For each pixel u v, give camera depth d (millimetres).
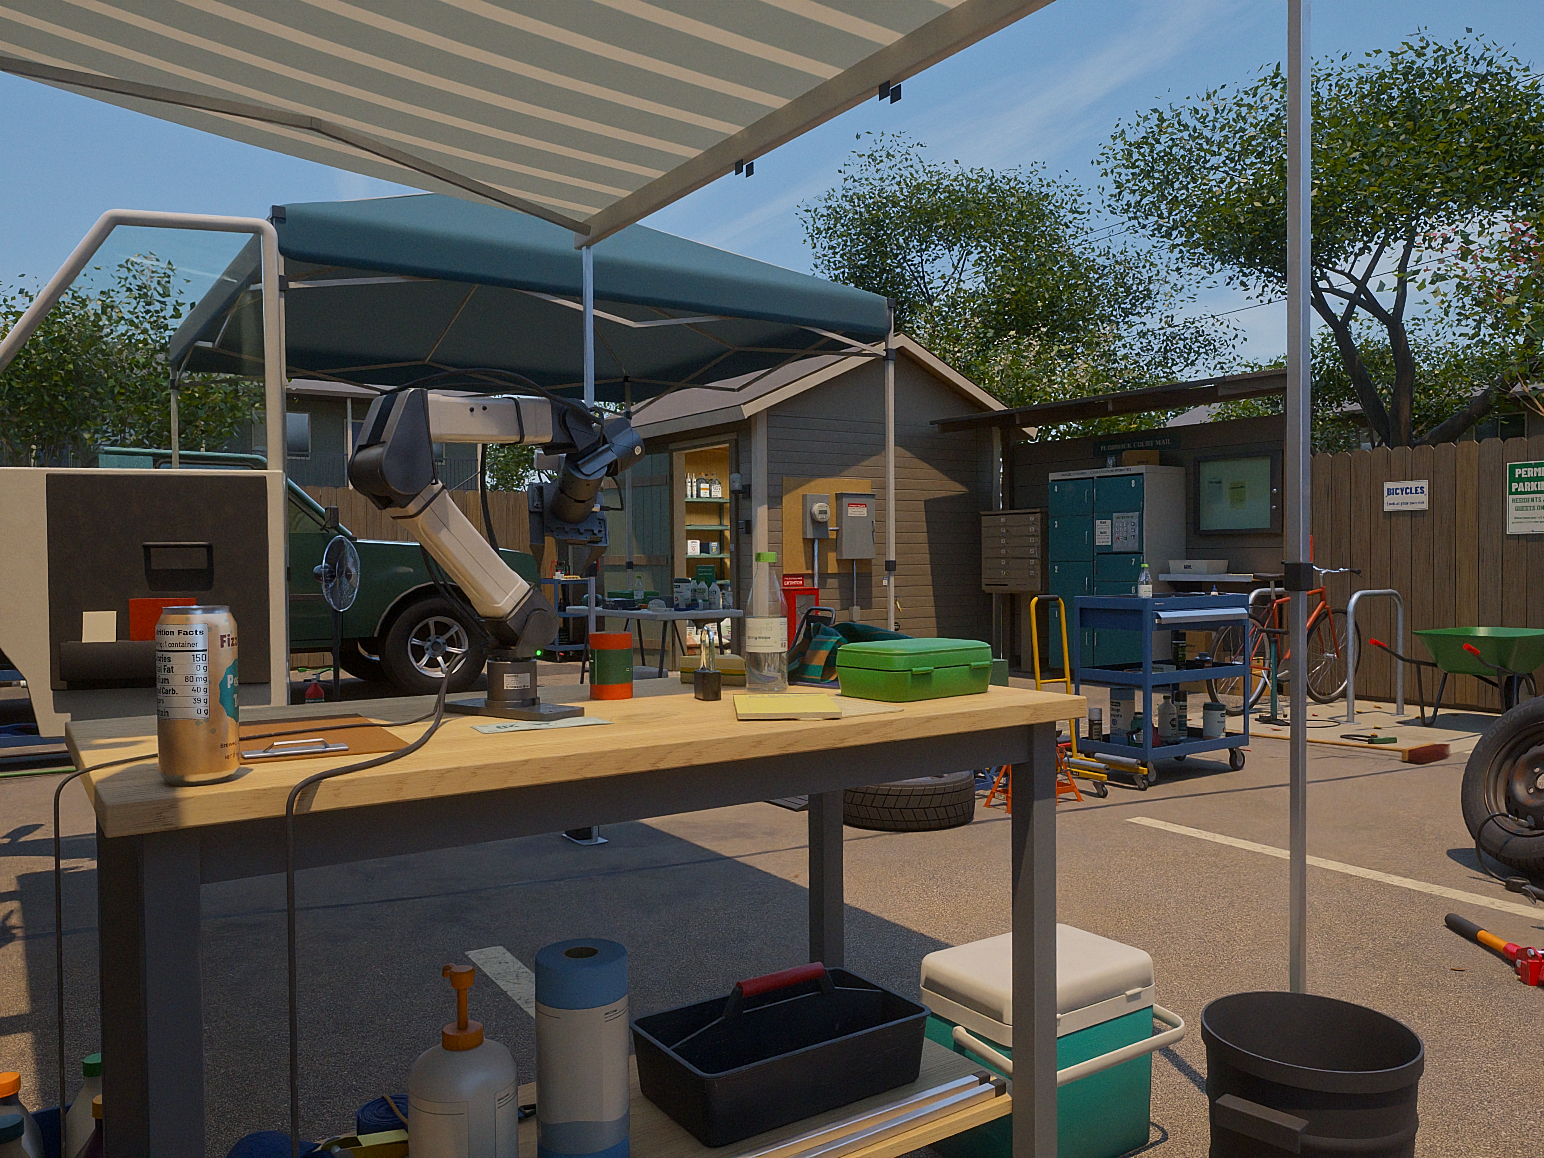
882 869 3942
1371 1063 1669
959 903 3549
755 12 2671
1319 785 5304
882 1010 1815
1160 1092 2291
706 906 3540
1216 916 3401
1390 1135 1494
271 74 3156
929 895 3635
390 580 8620
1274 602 7645
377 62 3027
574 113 3279
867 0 2604
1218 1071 1597
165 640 1025
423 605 8767
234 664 1057
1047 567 10160
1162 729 5791
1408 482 8040
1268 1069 1514
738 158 3383
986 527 10719
